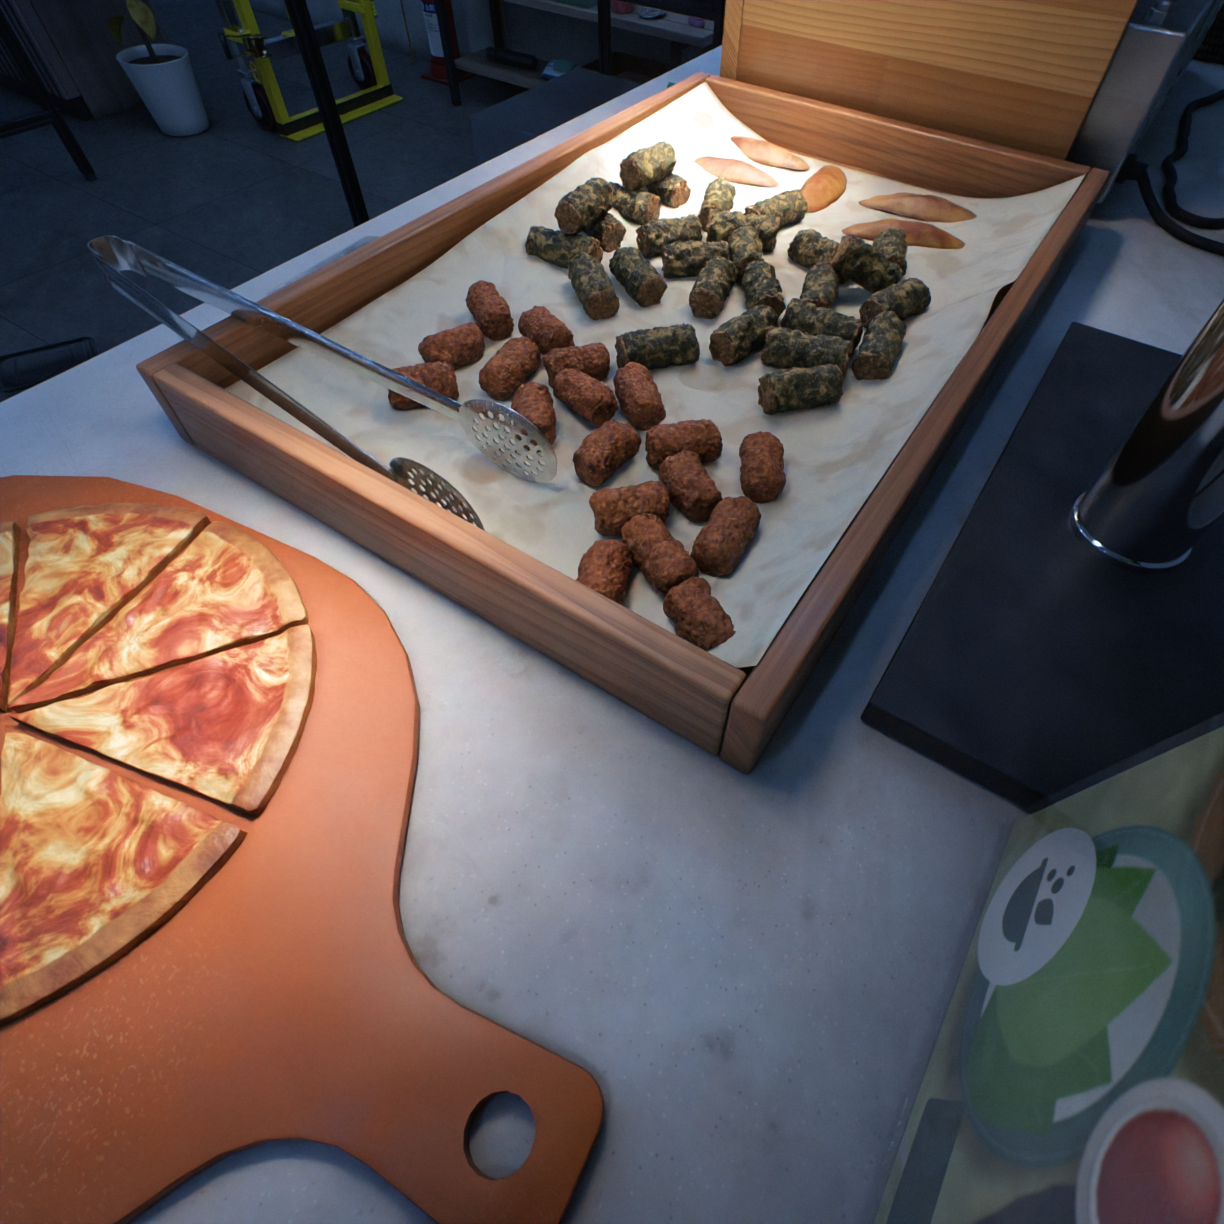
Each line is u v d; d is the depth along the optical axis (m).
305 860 0.261
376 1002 0.234
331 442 0.356
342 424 0.402
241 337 0.400
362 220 1.860
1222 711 0.298
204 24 3.704
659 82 0.793
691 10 1.098
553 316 0.441
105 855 0.254
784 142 0.658
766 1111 0.226
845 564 0.300
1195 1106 0.136
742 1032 0.239
